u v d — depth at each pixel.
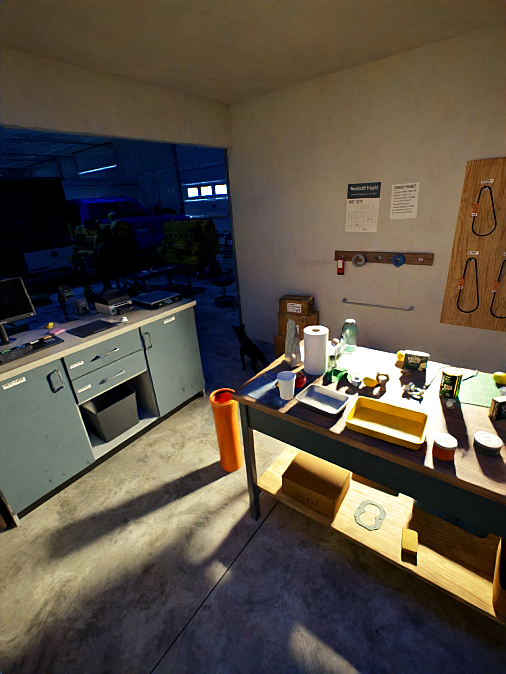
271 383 1.653
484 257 2.559
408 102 2.511
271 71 2.599
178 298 2.796
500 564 1.283
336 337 3.645
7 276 6.880
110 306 2.509
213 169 12.268
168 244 8.294
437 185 2.590
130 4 1.602
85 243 6.030
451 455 1.102
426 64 2.370
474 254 2.590
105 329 2.268
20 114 2.031
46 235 7.329
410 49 2.381
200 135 3.174
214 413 2.127
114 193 14.340
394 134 2.639
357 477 1.891
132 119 2.605
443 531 1.562
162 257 8.585
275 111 3.143
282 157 3.267
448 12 1.904
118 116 2.513
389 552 1.490
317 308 3.656
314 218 3.297
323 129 2.945
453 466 1.091
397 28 2.050
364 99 2.675
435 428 1.266
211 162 12.208
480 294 2.664
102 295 2.528
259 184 3.530
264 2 1.669
